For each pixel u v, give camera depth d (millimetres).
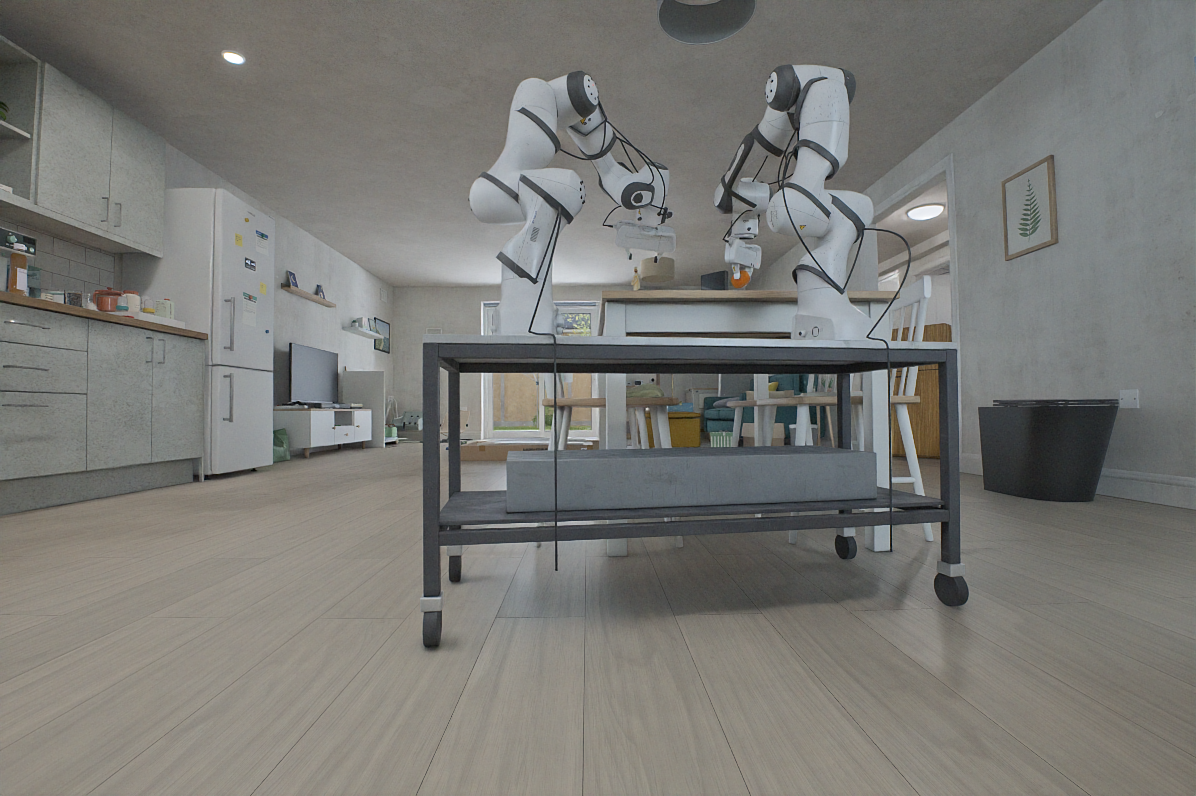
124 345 2660
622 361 1332
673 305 1548
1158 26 2151
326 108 3320
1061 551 1499
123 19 2482
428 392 945
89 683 791
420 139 3735
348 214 5136
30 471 2174
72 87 2627
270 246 3855
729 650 919
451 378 1313
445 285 8098
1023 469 2397
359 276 6951
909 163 3990
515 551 1594
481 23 2605
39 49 2655
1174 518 1895
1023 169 2889
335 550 1606
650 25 2631
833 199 1231
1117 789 548
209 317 3310
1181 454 2115
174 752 632
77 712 711
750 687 793
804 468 1123
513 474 1032
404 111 3377
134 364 2722
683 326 1547
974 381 3340
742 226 1741
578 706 747
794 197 1227
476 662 881
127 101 3161
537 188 1115
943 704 732
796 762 618
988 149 3177
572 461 1050
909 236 5897
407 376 8147
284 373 5195
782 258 6681
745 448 1311
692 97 3258
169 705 737
